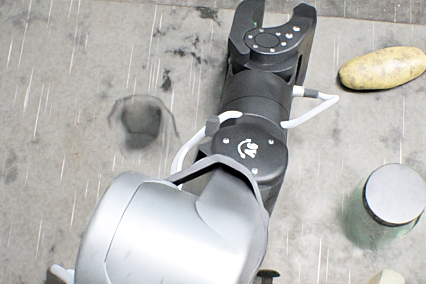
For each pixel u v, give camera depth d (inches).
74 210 32.87
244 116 25.52
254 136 24.55
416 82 34.26
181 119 33.99
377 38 34.95
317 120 33.83
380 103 34.00
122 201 13.45
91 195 33.05
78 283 13.54
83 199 33.01
